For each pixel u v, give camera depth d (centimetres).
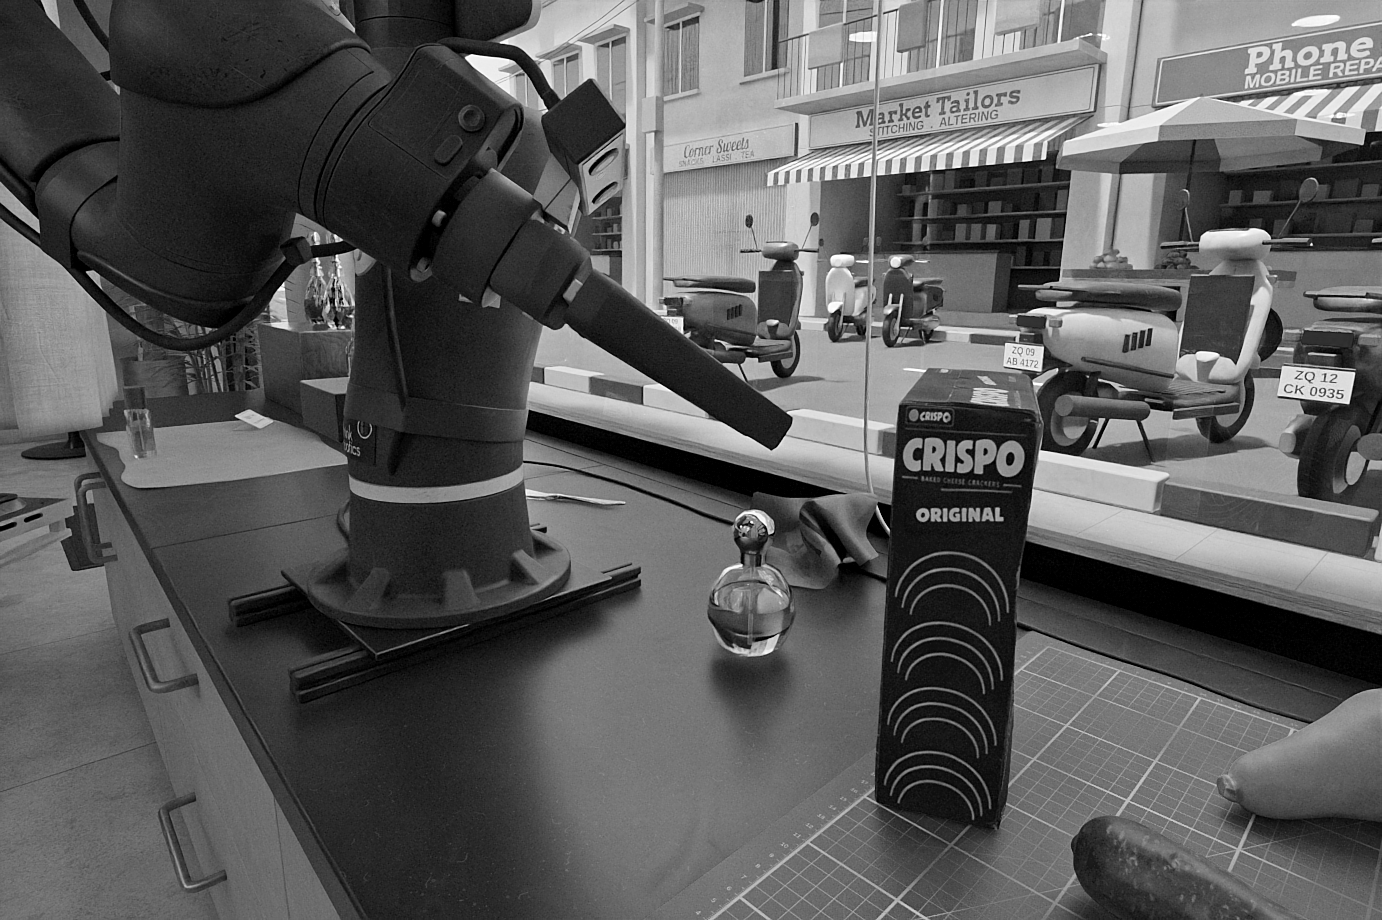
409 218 35.9
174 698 92.6
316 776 42.3
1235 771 39.9
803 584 69.4
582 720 48.2
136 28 33.7
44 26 46.7
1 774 127.6
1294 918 28.7
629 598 66.5
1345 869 36.1
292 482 101.0
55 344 115.6
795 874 35.6
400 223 36.0
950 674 37.4
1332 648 55.1
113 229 41.2
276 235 42.6
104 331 142.2
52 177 43.3
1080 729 47.4
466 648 57.2
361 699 50.1
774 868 36.0
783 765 44.0
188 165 36.9
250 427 134.4
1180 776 42.9
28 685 155.1
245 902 70.5
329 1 65.4
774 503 77.0
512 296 35.6
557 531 83.4
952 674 37.4
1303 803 38.1
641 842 37.8
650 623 61.8
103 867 108.2
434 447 55.3
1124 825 32.9
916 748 38.8
